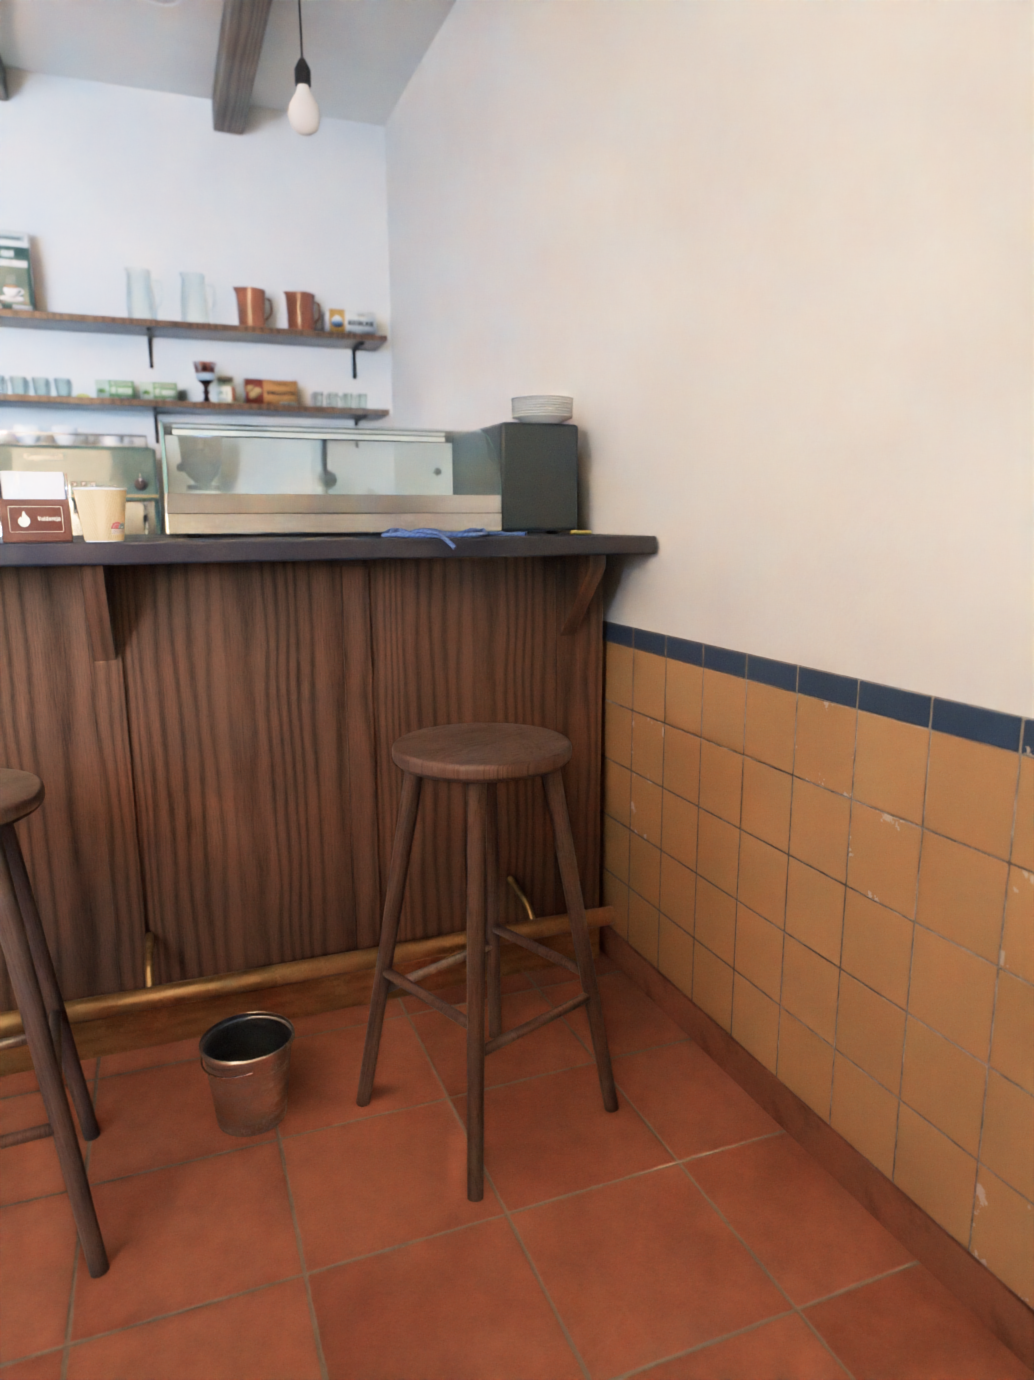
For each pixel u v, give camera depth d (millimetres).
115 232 3600
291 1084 1851
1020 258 1128
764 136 1566
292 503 1958
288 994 2080
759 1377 1217
